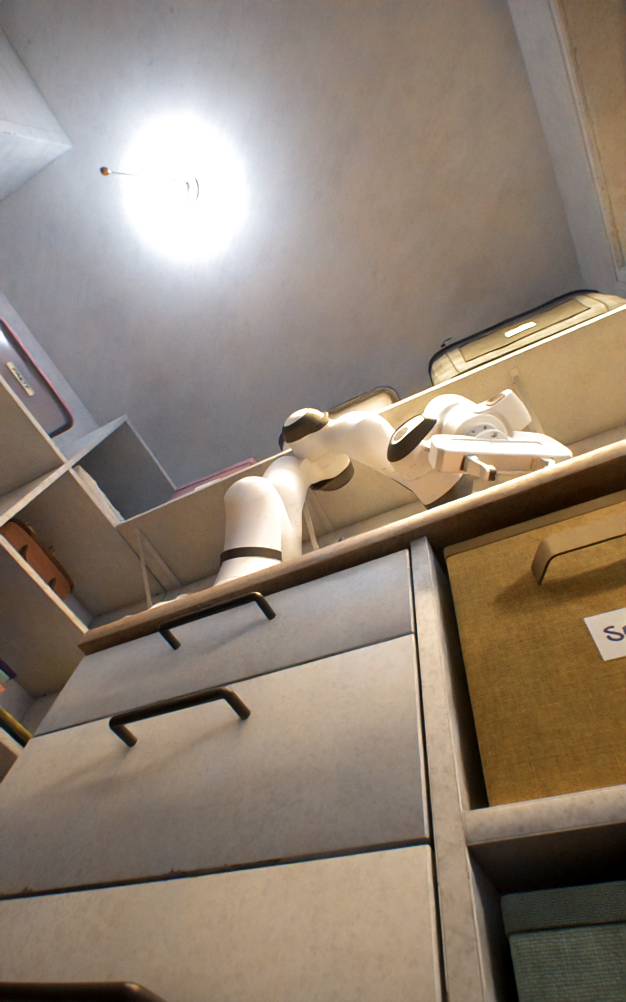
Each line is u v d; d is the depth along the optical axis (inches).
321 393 80.95
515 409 30.62
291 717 16.04
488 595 16.93
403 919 10.07
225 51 60.55
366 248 69.91
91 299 77.03
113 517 64.06
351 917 10.53
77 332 79.83
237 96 62.68
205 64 61.36
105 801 16.71
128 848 14.68
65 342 80.84
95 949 12.51
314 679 16.99
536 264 68.76
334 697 15.91
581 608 14.79
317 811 12.92
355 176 65.76
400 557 20.51
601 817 9.95
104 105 64.45
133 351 80.50
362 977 9.58
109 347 80.55
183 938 11.76
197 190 67.97
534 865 10.80
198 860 13.30
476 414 30.62
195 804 14.90
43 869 15.48
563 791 10.97
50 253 74.23
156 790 16.08
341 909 10.75
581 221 61.17
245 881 12.24
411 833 11.40
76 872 14.81
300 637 19.22
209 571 64.27
